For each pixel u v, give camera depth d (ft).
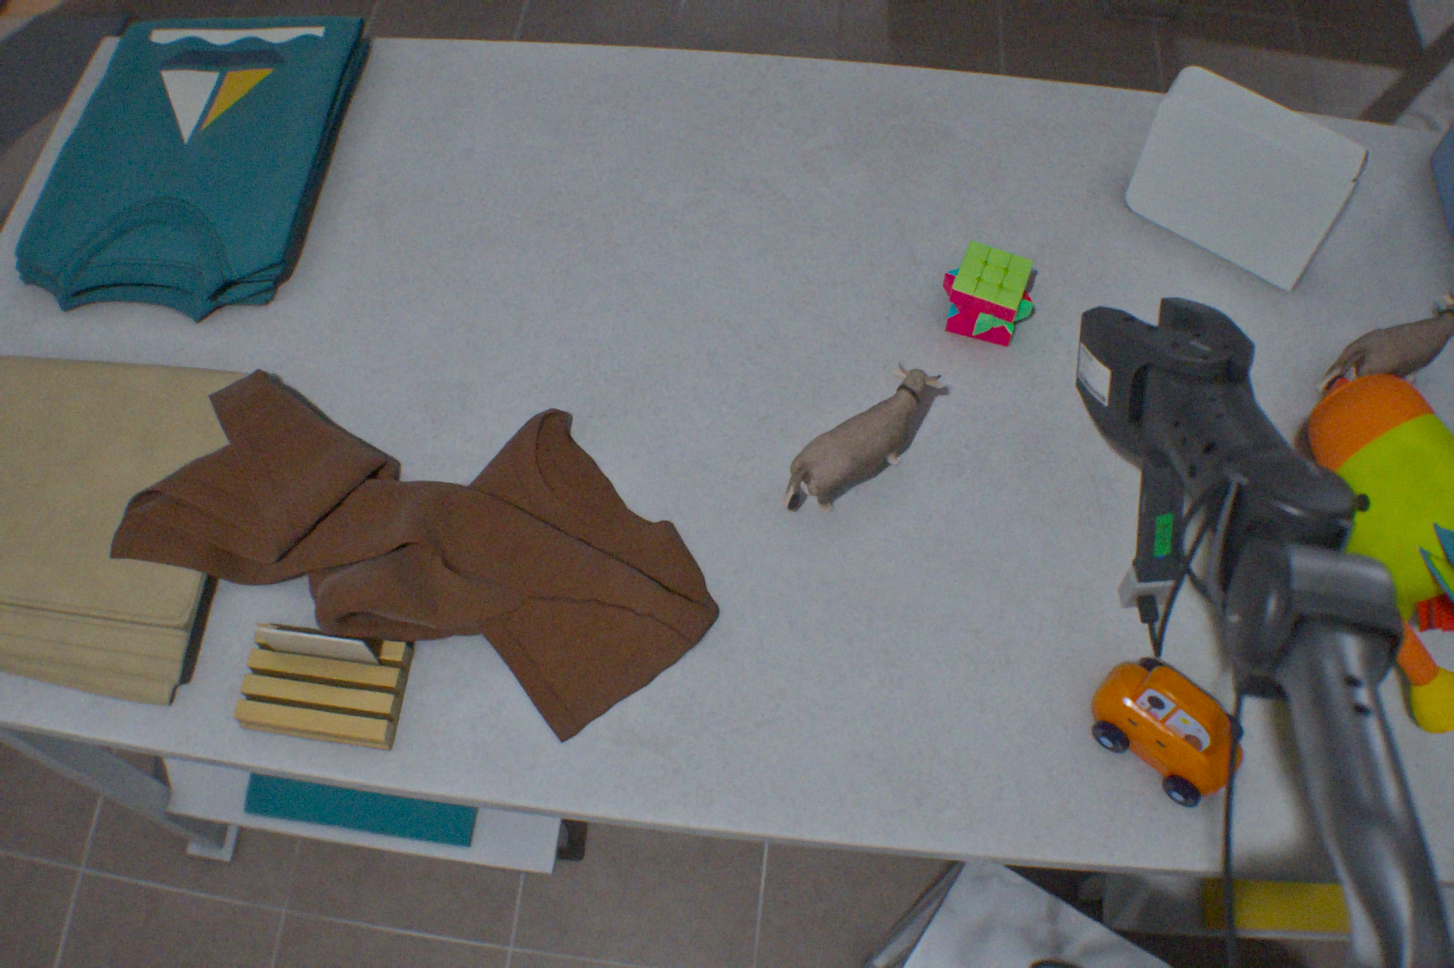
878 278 3.416
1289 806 2.674
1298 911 4.347
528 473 3.110
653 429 3.200
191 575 2.928
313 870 5.202
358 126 3.762
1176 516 2.451
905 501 3.082
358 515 3.004
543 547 2.960
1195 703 2.530
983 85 3.777
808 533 3.047
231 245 3.406
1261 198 3.172
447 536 2.976
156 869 5.202
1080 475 3.104
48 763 3.923
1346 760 1.497
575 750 2.798
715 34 7.621
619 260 3.468
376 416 3.242
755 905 5.104
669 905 5.113
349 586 2.811
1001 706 2.820
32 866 5.201
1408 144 3.653
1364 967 1.394
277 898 5.142
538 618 2.880
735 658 2.896
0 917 5.084
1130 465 3.114
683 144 3.676
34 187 3.706
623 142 3.687
